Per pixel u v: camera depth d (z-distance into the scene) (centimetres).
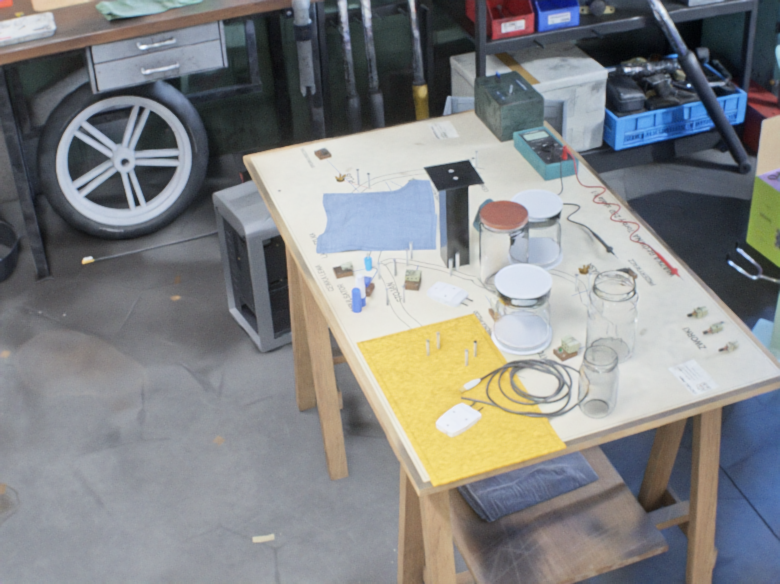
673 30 413.0
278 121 462.5
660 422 217.7
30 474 326.5
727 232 409.1
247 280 369.3
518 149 296.5
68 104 391.0
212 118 457.0
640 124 433.9
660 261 257.2
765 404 337.2
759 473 315.0
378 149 301.3
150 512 313.7
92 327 380.4
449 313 245.5
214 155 466.0
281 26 446.2
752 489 310.4
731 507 305.7
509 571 253.4
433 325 241.8
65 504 316.8
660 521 265.3
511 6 415.3
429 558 234.4
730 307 374.8
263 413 344.2
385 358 234.0
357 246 264.5
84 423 343.2
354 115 424.6
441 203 252.1
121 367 363.5
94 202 442.8
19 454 333.2
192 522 310.3
